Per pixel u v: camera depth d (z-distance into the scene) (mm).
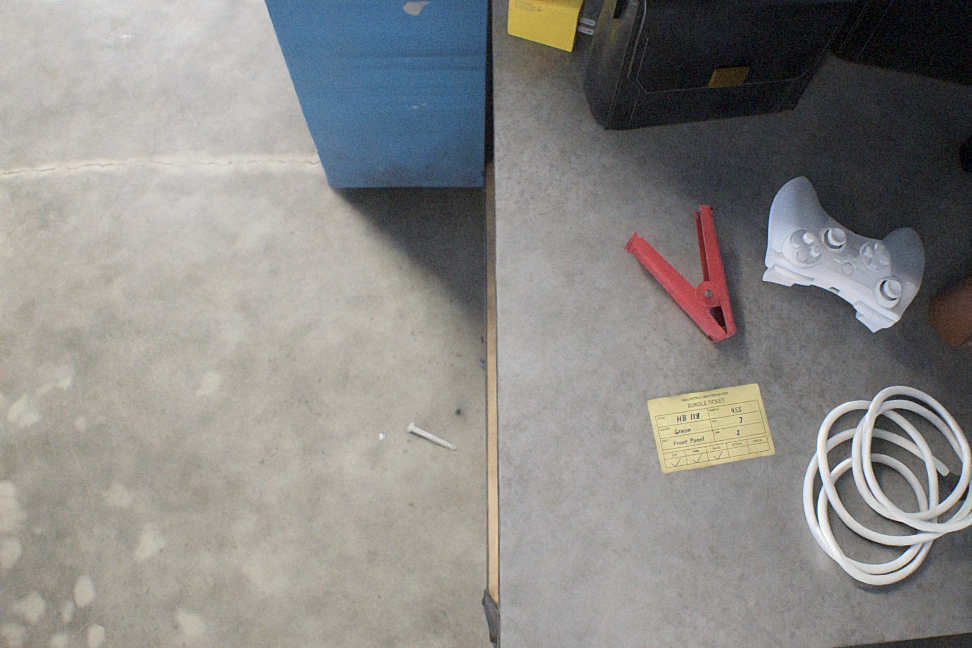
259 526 1301
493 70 698
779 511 544
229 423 1367
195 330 1431
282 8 1029
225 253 1492
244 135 1595
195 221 1518
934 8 607
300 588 1265
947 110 686
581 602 520
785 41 558
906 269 567
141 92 1640
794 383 580
